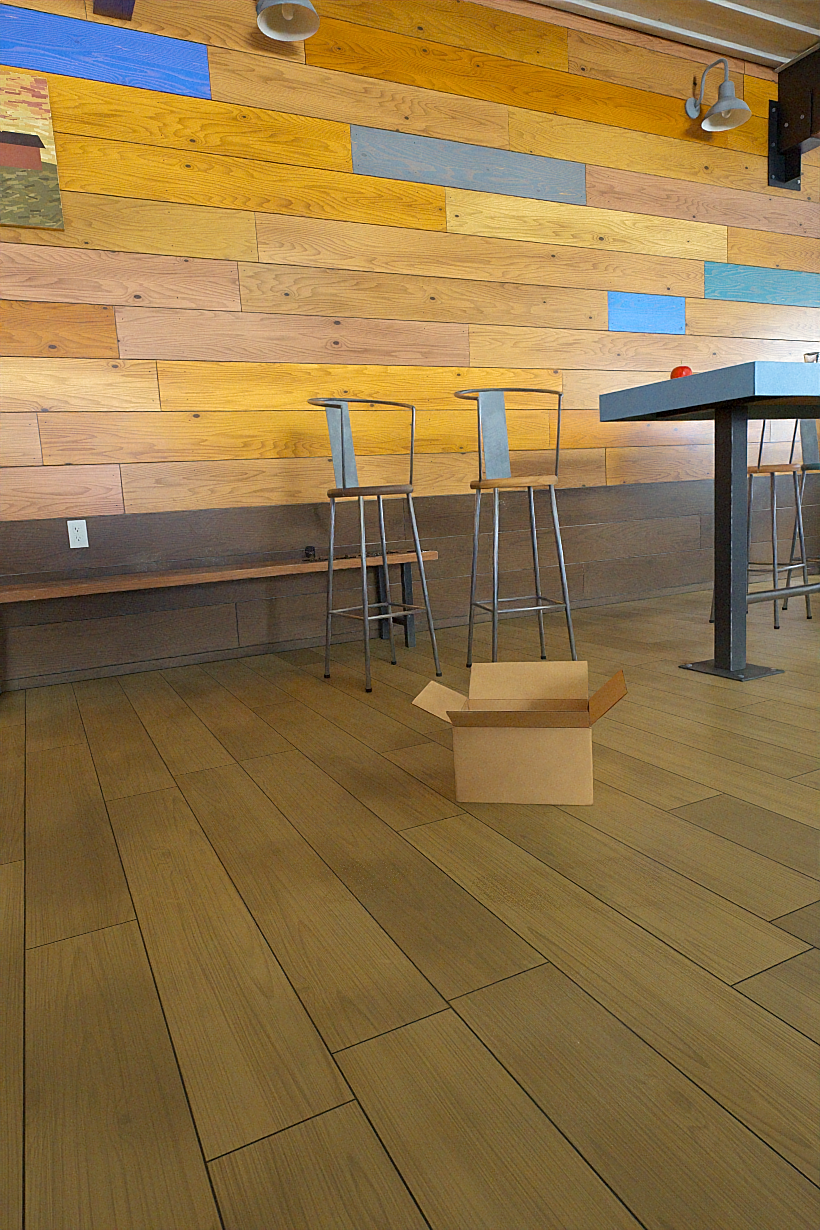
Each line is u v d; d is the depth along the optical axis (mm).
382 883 1434
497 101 3951
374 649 3682
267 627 3713
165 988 1157
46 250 3127
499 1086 927
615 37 4228
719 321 4792
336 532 3817
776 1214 746
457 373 4019
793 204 4967
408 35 3704
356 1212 774
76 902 1432
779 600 4410
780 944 1175
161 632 3496
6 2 2976
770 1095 890
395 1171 819
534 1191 786
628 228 4406
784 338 5063
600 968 1143
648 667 2993
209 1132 885
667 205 4513
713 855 1465
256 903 1389
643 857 1474
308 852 1580
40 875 1550
